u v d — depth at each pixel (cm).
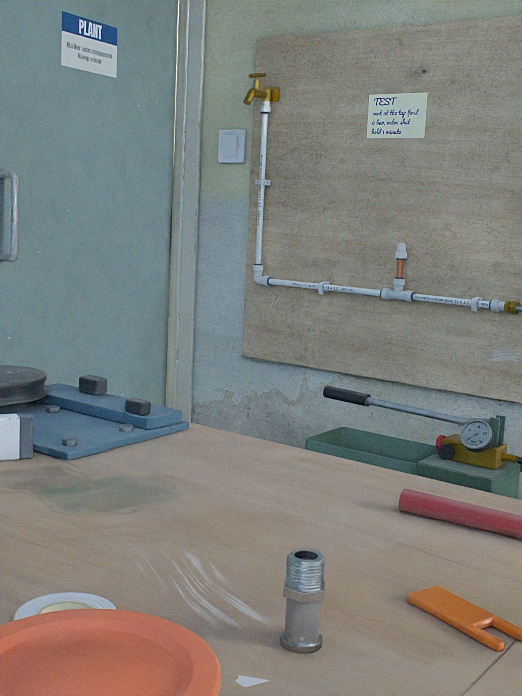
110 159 225.5
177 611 52.1
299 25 220.8
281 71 223.1
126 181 232.0
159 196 245.1
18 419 79.8
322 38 215.3
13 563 57.8
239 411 244.3
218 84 237.3
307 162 221.3
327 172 218.2
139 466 80.3
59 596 50.1
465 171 197.4
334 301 220.8
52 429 88.5
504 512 67.2
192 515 68.3
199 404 252.7
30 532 63.2
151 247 244.7
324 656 47.6
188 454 84.9
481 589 57.2
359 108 211.3
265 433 239.8
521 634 50.2
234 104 234.9
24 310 205.9
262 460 84.1
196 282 248.8
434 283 204.5
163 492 73.4
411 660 47.7
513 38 188.2
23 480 74.7
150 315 248.1
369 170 211.4
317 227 221.5
